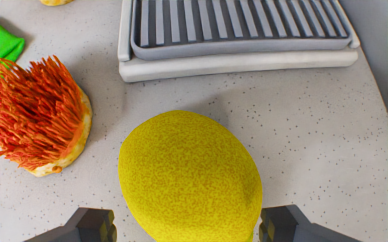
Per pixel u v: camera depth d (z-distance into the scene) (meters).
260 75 0.202
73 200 0.167
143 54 0.172
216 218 0.101
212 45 0.169
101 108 0.194
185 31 0.189
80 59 0.213
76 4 0.243
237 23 0.176
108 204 0.166
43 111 0.148
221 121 0.188
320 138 0.180
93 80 0.204
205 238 0.101
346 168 0.171
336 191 0.164
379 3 0.201
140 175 0.109
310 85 0.198
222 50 0.176
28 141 0.131
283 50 0.183
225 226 0.102
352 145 0.177
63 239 0.068
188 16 0.179
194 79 0.202
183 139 0.111
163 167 0.106
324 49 0.183
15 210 0.162
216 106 0.192
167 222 0.102
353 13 0.250
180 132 0.115
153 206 0.104
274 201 0.164
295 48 0.179
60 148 0.148
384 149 0.174
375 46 0.223
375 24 0.216
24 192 0.168
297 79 0.200
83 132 0.175
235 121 0.187
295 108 0.190
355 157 0.173
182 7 0.199
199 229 0.100
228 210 0.102
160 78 0.195
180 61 0.183
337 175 0.169
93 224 0.077
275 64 0.189
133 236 0.158
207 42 0.184
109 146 0.182
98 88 0.201
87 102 0.186
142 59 0.180
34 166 0.148
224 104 0.193
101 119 0.190
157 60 0.183
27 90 0.161
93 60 0.212
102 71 0.207
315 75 0.202
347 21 0.189
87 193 0.169
